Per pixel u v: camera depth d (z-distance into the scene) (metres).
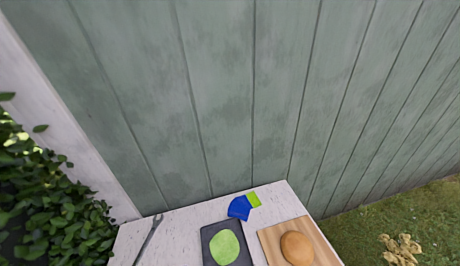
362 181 1.122
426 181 1.492
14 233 0.377
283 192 0.736
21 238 0.384
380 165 1.068
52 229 0.429
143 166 0.572
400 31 0.567
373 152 0.955
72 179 0.504
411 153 1.099
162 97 0.466
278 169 0.792
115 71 0.403
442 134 1.077
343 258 1.092
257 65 0.492
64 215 0.477
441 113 0.931
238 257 0.533
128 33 0.372
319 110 0.660
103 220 0.572
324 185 1.004
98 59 0.383
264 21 0.434
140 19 0.364
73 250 0.458
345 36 0.520
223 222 0.630
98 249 0.535
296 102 0.607
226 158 0.660
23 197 0.391
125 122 0.480
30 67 0.343
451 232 1.175
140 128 0.497
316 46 0.512
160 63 0.420
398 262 1.008
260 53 0.476
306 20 0.462
